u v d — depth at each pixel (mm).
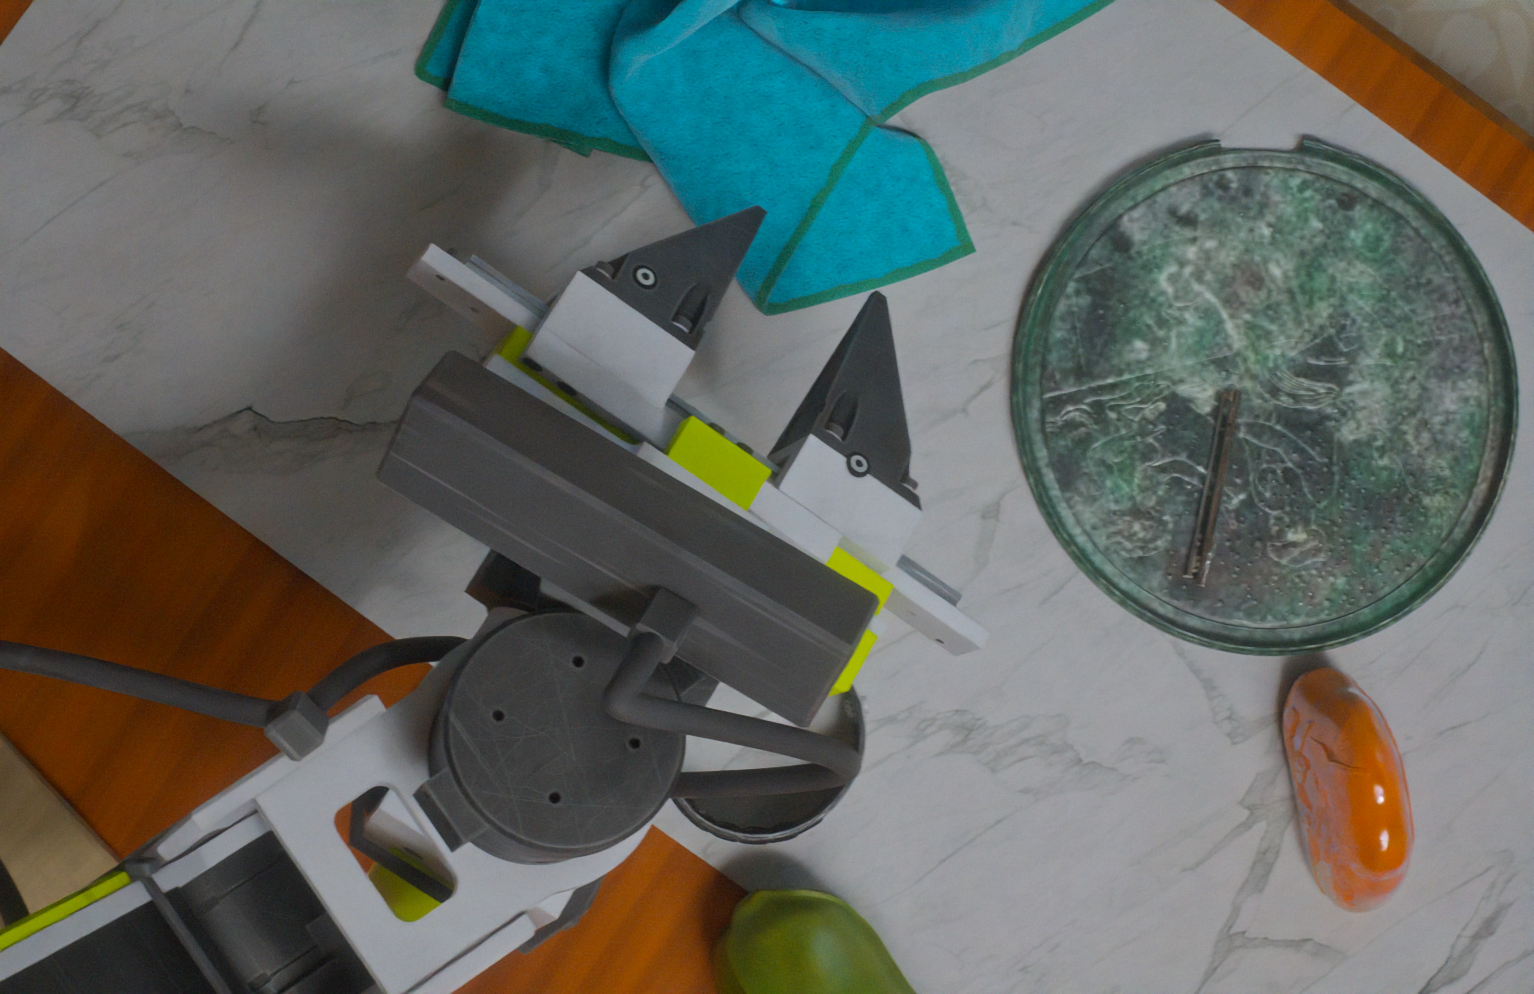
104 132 988
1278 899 968
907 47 949
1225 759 972
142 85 989
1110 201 984
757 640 679
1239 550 976
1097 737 973
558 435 686
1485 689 975
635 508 677
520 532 685
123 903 699
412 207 986
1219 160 987
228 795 719
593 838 691
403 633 974
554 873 736
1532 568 978
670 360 812
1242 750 973
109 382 981
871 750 972
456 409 677
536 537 684
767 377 982
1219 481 978
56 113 988
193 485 978
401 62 990
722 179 967
